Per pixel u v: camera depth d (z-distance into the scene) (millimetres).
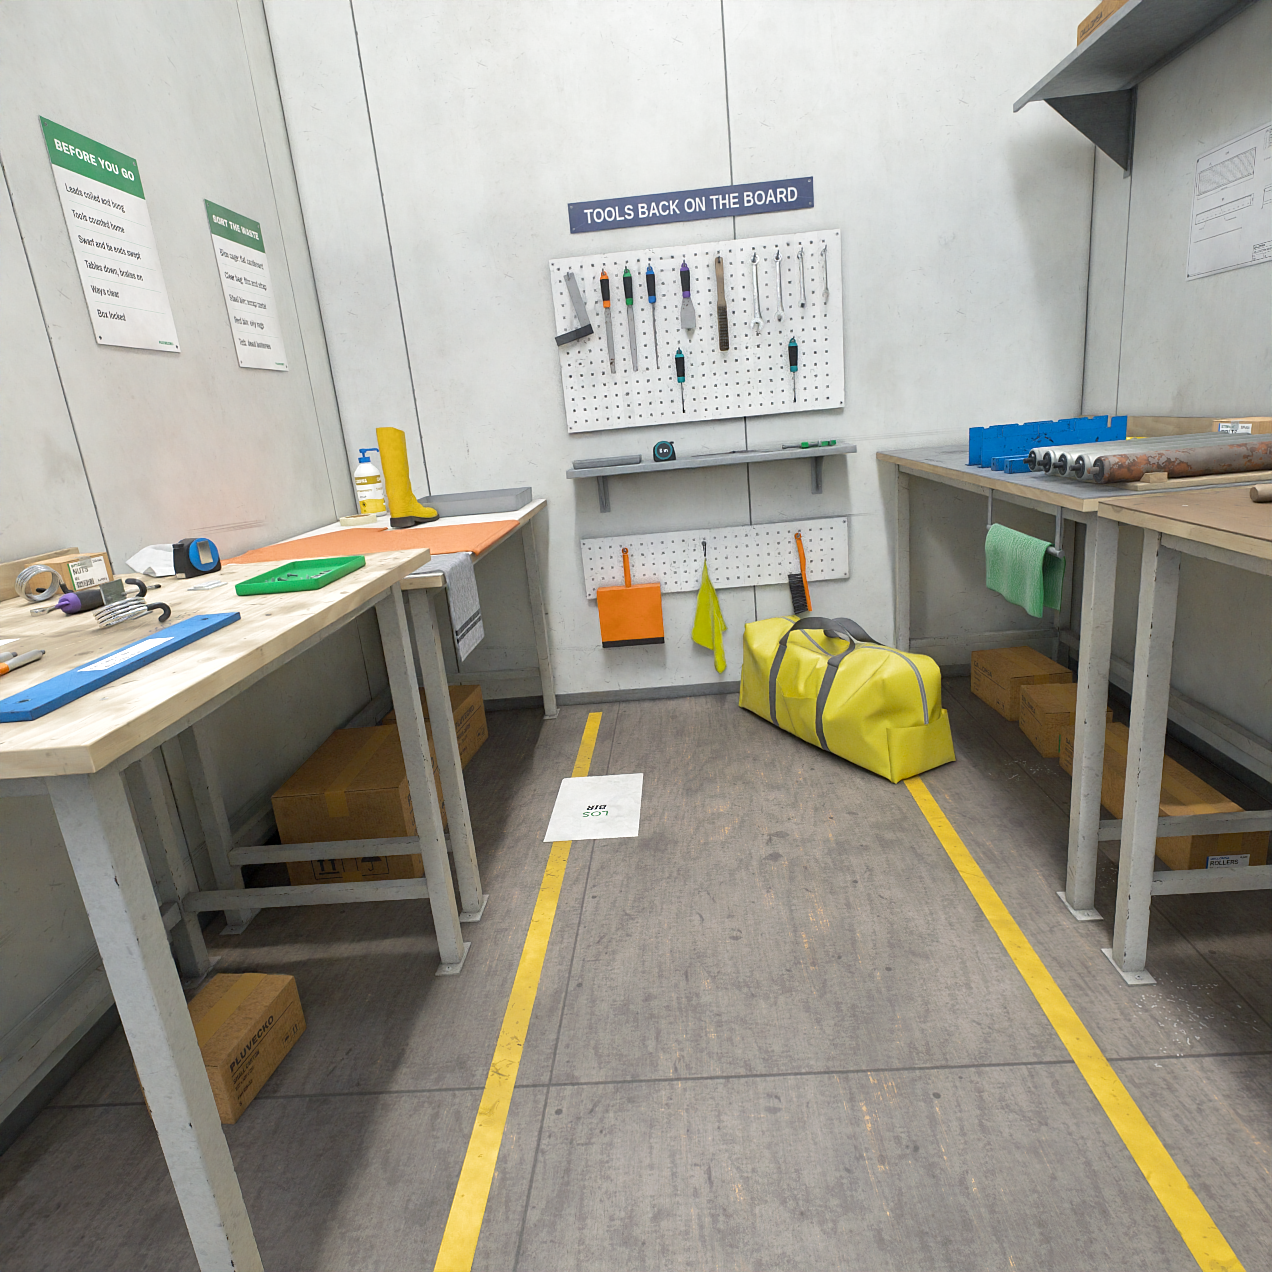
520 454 2910
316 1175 1244
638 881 1939
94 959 1564
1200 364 2157
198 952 1728
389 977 1681
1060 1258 1029
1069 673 2599
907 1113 1254
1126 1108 1227
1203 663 2243
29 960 1416
